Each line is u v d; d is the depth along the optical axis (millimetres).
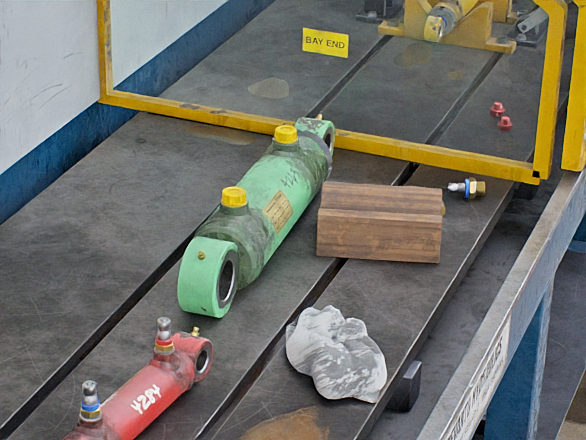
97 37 2410
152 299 1928
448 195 2203
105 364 1795
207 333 1860
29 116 2255
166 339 1696
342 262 2051
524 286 1950
